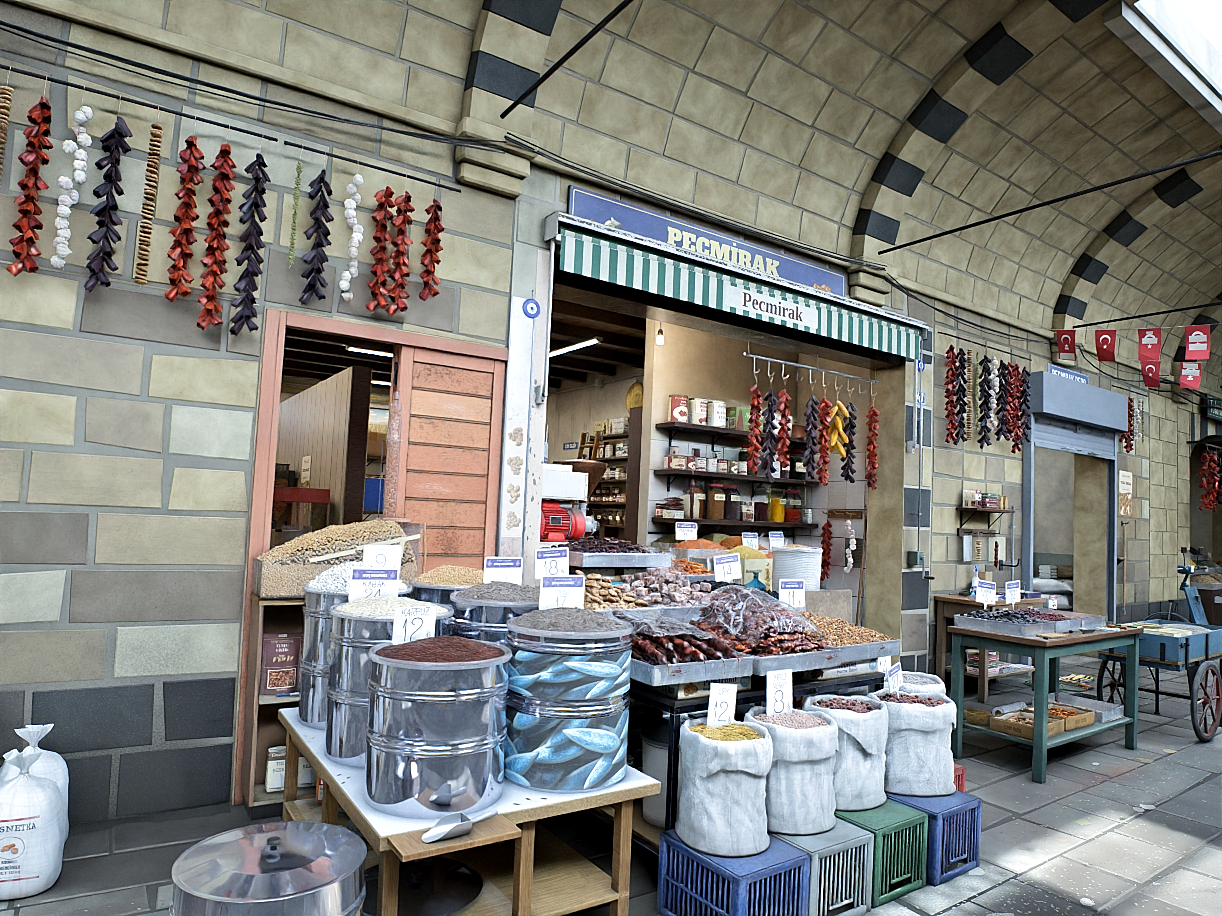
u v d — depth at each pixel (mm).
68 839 2868
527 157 4125
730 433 6405
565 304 6917
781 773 2649
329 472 5408
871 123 5382
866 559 6375
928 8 4730
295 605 3469
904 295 6230
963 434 6386
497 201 4151
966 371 6715
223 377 3354
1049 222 6888
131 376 3152
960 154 5912
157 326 3211
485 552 4062
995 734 4318
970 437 6502
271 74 3451
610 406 9892
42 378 2973
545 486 4440
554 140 4351
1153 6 5144
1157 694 5679
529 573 4189
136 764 3115
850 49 4871
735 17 4470
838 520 6713
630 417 6583
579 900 2419
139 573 3147
